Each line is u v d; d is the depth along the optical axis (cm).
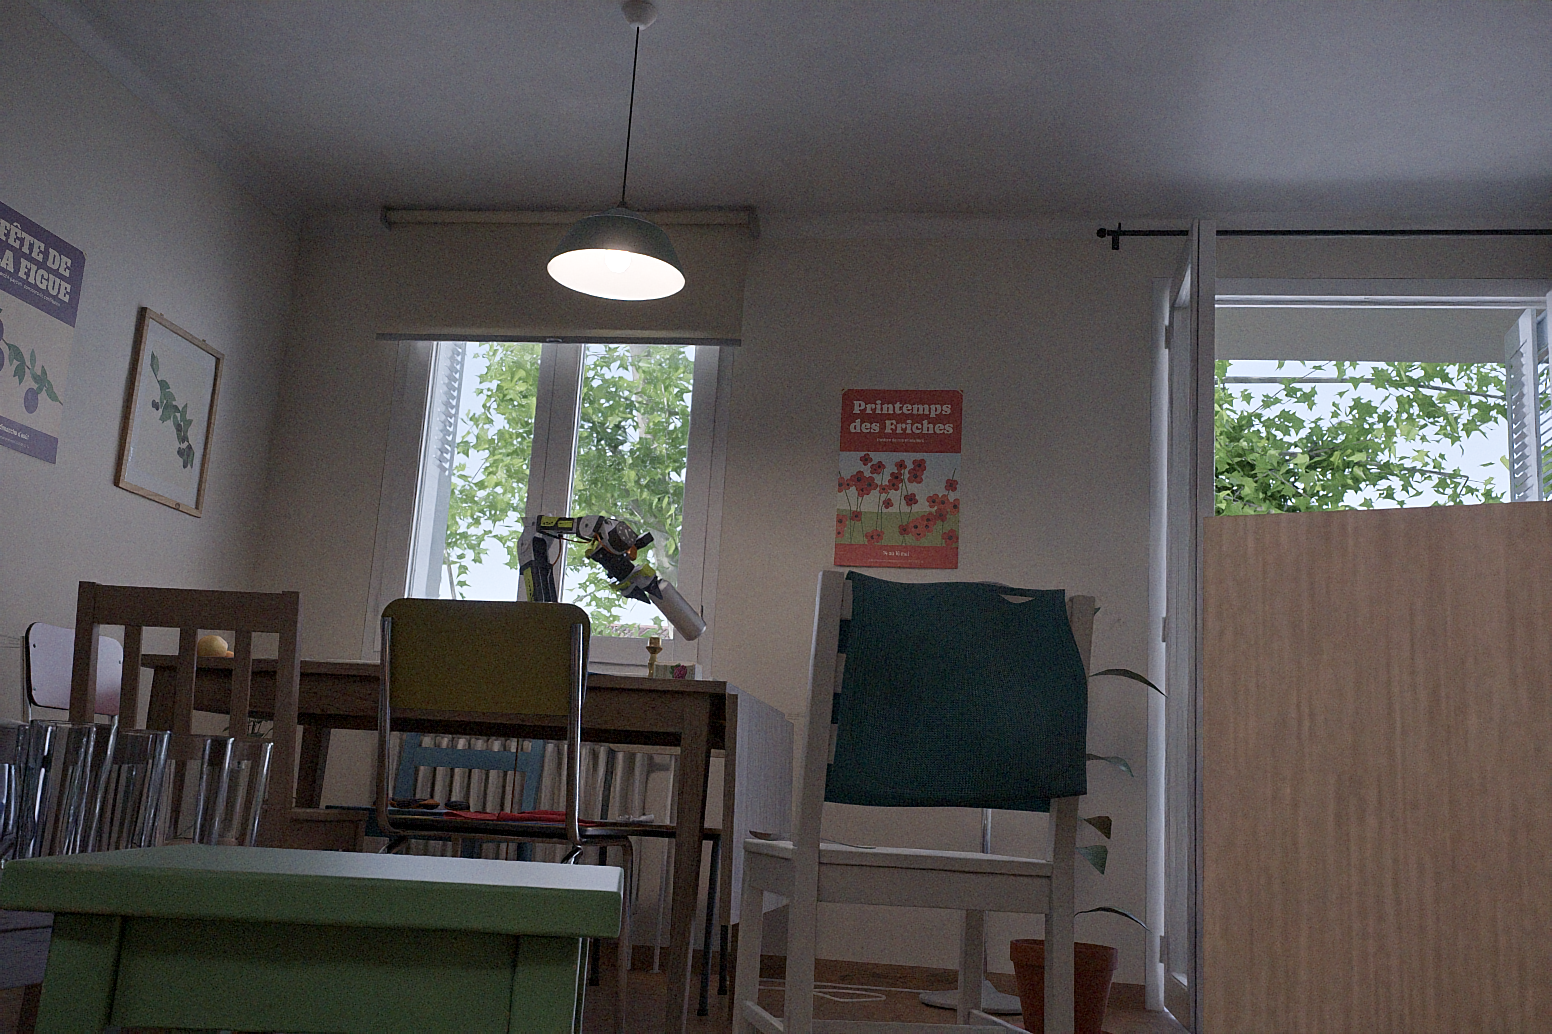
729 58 395.9
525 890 73.6
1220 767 99.8
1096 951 347.1
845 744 199.5
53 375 393.1
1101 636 456.5
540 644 257.4
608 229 347.9
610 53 397.3
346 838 295.0
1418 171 437.6
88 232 406.2
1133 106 408.5
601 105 427.0
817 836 206.6
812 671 207.5
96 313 410.7
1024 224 486.8
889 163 452.6
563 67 406.5
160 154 439.0
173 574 452.3
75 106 399.4
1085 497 466.3
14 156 375.9
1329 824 95.7
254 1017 73.5
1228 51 377.6
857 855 207.5
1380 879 93.5
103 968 72.6
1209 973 97.5
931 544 469.7
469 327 497.8
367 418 506.3
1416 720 94.4
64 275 396.4
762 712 322.2
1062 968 210.1
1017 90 403.5
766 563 476.1
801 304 493.2
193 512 458.9
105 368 415.4
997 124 423.5
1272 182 450.1
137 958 73.5
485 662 259.5
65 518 400.0
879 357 485.5
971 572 466.3
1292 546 100.5
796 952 202.6
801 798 206.4
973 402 477.9
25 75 379.4
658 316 489.2
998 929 442.6
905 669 204.6
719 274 489.6
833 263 494.7
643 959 454.0
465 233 506.3
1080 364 475.6
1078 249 483.9
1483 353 590.8
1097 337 476.7
